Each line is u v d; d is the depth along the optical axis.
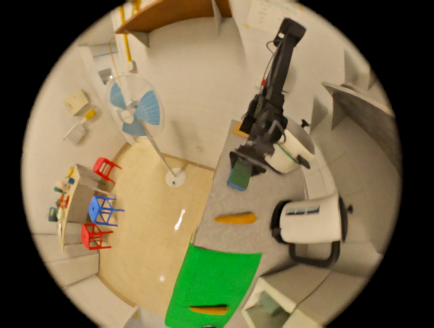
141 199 0.914
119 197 0.830
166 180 1.089
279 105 0.141
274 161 0.268
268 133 0.114
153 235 0.738
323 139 0.210
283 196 0.269
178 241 0.770
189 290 0.087
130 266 0.385
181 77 0.296
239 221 0.192
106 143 0.753
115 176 0.953
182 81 0.321
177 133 0.765
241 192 0.257
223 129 0.604
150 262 0.535
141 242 0.644
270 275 0.112
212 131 0.650
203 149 0.891
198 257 0.149
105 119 0.550
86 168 0.430
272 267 0.135
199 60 0.198
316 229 0.075
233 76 0.259
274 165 0.279
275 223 0.197
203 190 1.121
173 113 0.559
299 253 0.146
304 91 0.151
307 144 0.153
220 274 0.130
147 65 0.174
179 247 0.735
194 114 0.542
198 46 0.120
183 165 1.255
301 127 0.174
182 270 0.130
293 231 0.134
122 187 0.912
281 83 0.105
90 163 0.502
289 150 0.196
